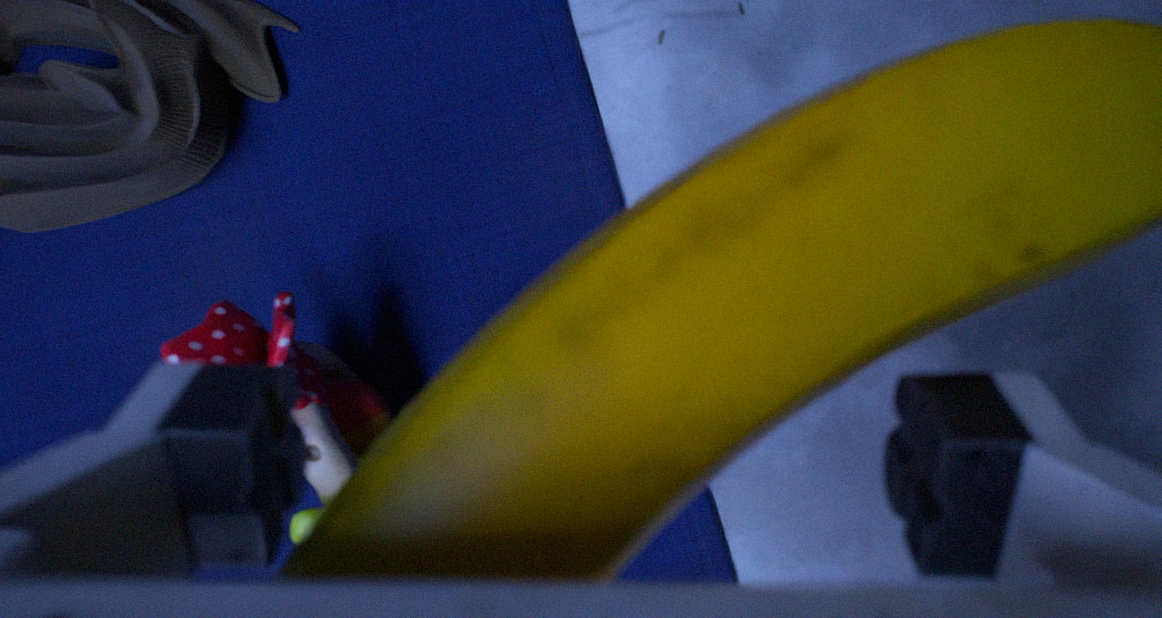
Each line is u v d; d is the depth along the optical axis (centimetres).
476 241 39.9
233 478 10.6
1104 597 7.1
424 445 10.4
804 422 41.1
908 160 10.8
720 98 40.1
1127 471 9.8
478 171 39.7
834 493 41.3
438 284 39.9
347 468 33.4
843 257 10.6
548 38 39.4
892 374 41.0
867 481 41.3
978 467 10.5
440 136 39.5
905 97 11.0
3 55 38.4
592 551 10.4
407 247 39.8
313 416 33.2
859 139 10.8
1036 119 10.9
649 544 40.9
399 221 39.7
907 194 10.7
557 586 7.2
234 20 38.0
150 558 10.5
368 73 39.3
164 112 35.2
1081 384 41.3
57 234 39.4
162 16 36.3
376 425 36.0
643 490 10.5
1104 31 11.4
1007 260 11.0
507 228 39.9
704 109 40.1
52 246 39.5
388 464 10.4
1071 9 40.2
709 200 10.8
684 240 10.6
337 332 40.0
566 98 39.6
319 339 40.0
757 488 41.2
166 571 10.8
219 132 37.8
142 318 39.7
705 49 40.0
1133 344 41.2
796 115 11.1
